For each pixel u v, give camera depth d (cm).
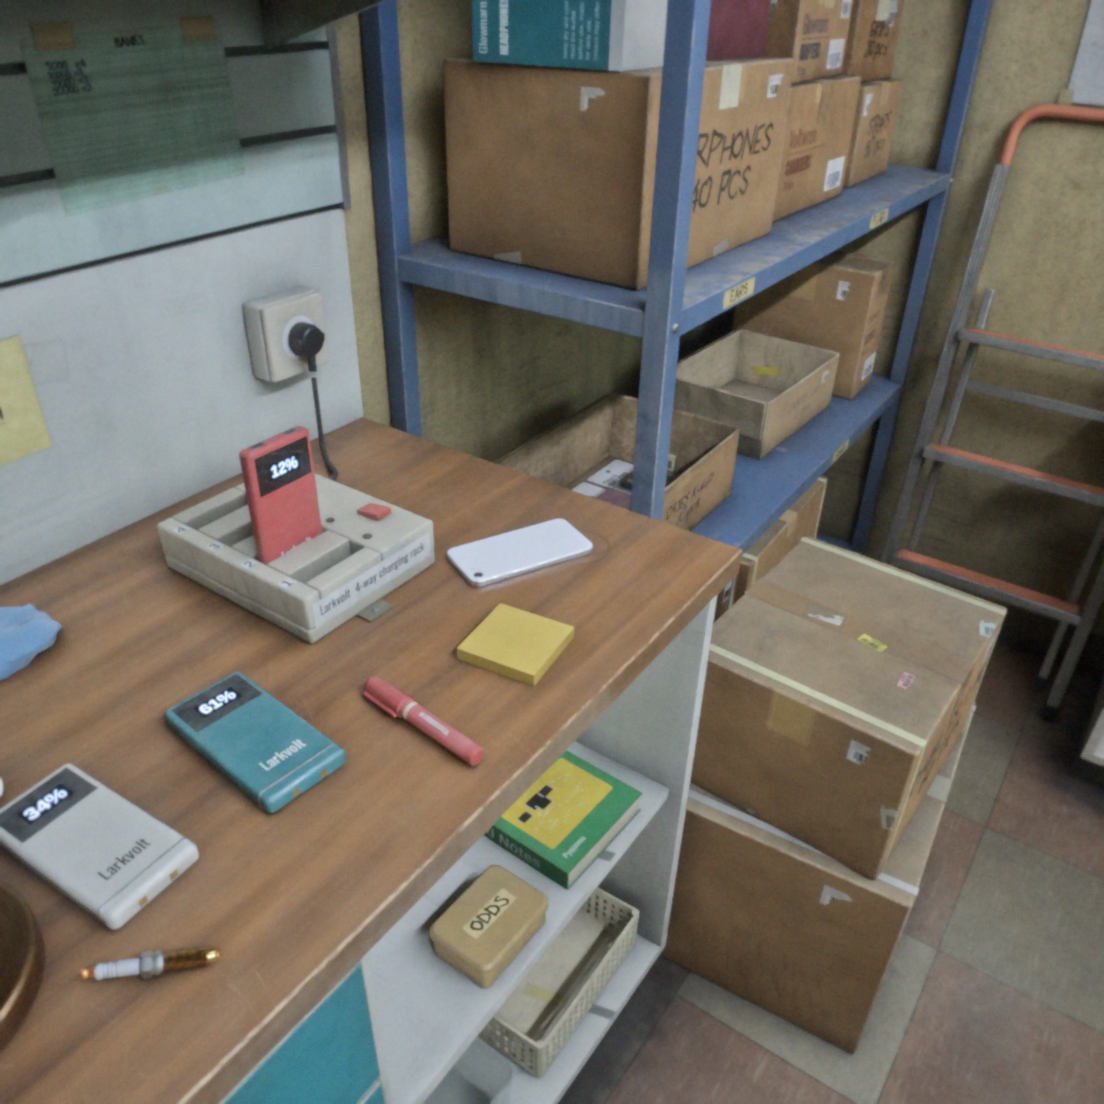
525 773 68.4
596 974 118.8
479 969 89.0
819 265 177.7
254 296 99.7
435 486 104.3
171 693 74.0
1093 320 170.8
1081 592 180.0
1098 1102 121.5
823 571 130.7
